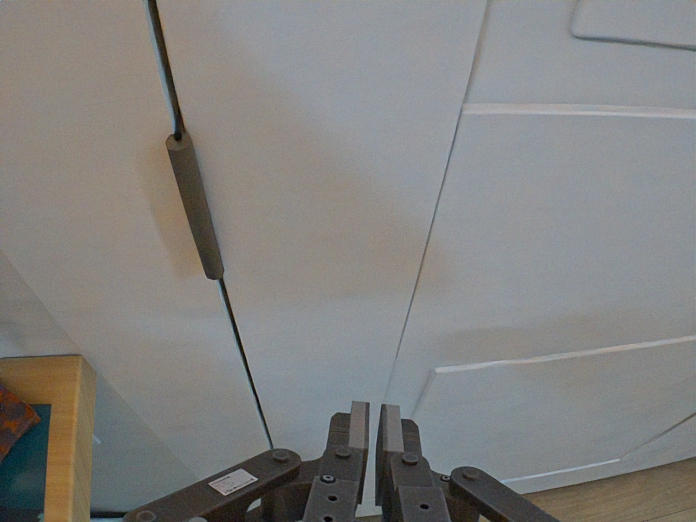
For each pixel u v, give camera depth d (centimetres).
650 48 20.0
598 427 72.4
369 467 75.0
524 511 15.0
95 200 22.9
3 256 25.2
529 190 26.4
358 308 34.5
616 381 55.2
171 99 20.1
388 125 22.0
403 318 36.3
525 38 19.4
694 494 118.7
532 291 35.3
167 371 38.6
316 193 25.0
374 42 18.5
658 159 25.3
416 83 20.3
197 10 16.6
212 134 21.3
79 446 32.3
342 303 33.7
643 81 21.6
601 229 30.0
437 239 29.1
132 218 24.2
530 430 67.2
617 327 42.4
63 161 20.7
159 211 24.1
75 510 30.0
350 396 47.8
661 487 119.8
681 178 26.7
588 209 28.3
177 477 66.8
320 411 50.4
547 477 102.7
